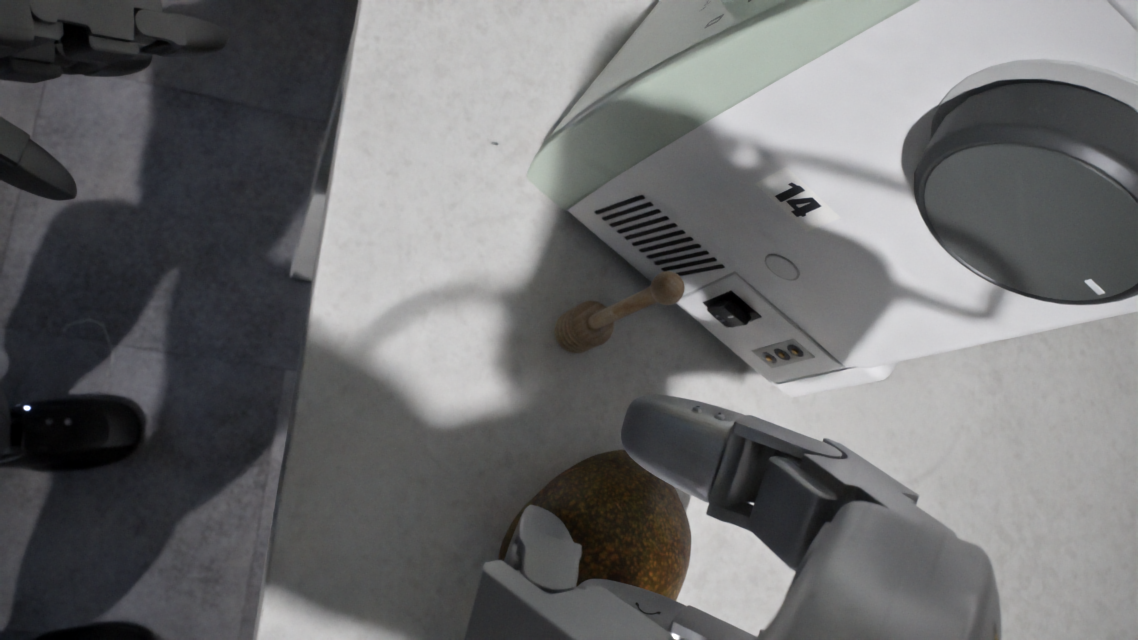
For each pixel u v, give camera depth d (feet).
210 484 3.527
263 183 3.769
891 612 0.535
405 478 1.361
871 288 1.157
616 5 1.601
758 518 0.784
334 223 1.388
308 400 1.336
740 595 1.499
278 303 3.712
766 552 1.526
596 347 1.489
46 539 3.328
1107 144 0.719
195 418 3.548
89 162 3.574
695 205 1.240
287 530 1.299
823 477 0.747
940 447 1.667
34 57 1.439
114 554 3.388
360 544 1.327
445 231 1.440
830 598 0.546
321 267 1.372
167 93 3.706
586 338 1.394
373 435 1.357
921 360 1.684
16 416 3.297
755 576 1.513
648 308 1.529
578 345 1.430
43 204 3.499
